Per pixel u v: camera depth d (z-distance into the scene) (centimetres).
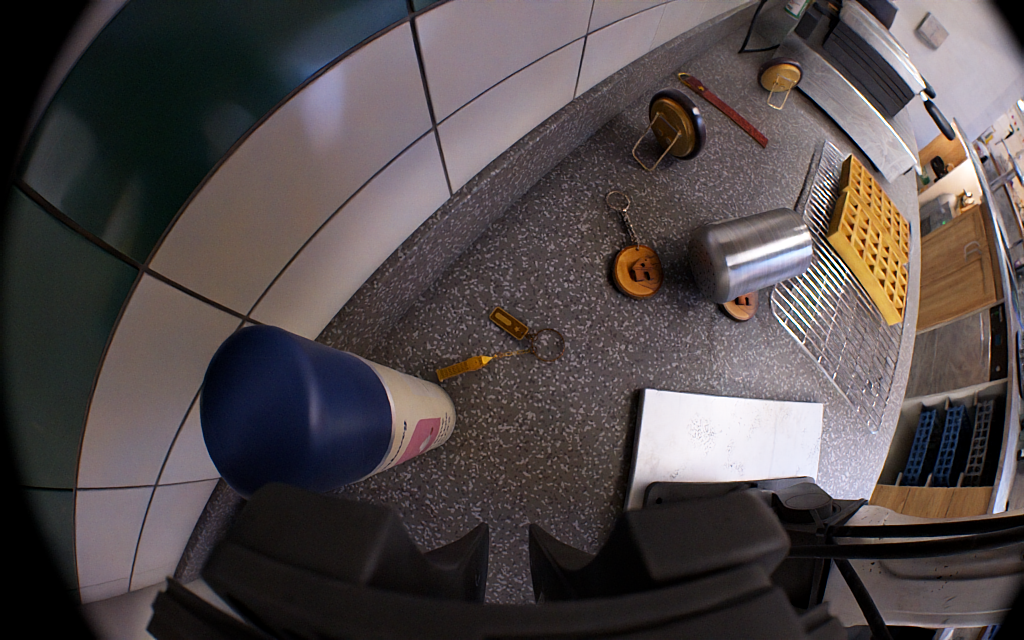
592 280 31.7
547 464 27.3
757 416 28.3
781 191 37.3
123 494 7.4
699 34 36.9
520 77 20.2
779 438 27.8
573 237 32.6
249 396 7.2
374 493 25.3
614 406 28.9
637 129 37.2
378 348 28.6
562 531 25.8
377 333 27.3
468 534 9.9
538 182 34.0
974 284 80.8
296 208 13.3
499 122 22.6
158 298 8.1
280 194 11.9
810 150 40.9
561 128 29.0
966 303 84.6
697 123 27.9
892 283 31.7
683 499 25.0
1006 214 72.6
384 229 20.7
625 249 31.6
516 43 17.0
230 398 7.1
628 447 28.1
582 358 29.8
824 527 11.2
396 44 11.2
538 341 29.9
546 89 23.8
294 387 7.5
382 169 17.0
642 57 31.9
